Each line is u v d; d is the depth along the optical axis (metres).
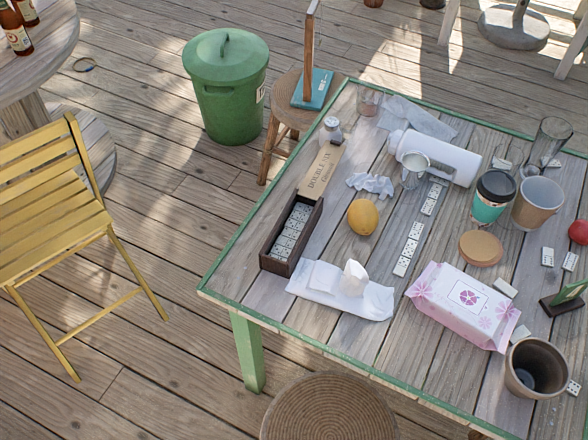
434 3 3.139
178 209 2.193
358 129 1.452
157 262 2.033
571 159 1.398
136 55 2.830
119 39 2.916
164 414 1.682
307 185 1.247
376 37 2.976
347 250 1.205
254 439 1.644
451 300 1.059
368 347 1.062
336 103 1.517
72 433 1.642
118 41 2.904
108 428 1.654
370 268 1.177
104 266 2.019
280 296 1.129
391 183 1.323
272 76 2.744
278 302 1.120
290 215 1.232
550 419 0.982
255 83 2.165
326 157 1.305
